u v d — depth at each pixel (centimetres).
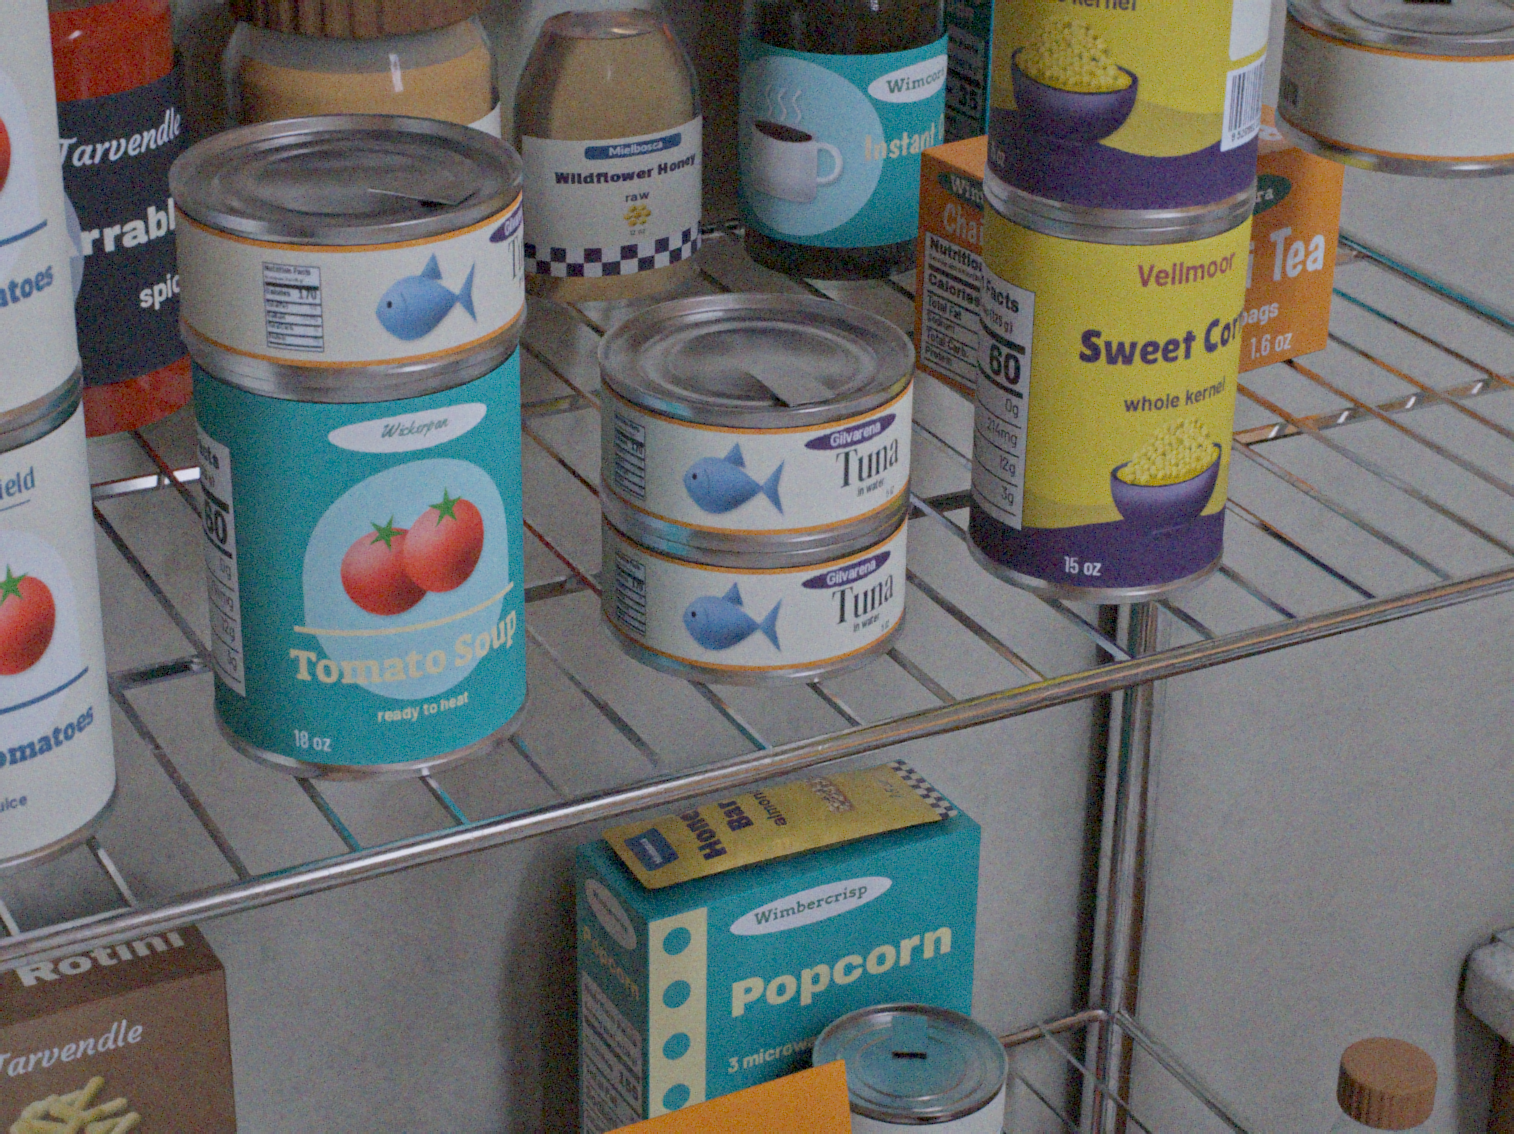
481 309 73.4
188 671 83.7
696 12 113.0
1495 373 102.7
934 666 131.1
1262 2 81.1
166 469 94.1
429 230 71.4
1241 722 141.2
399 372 72.5
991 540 88.0
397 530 74.5
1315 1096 154.2
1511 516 144.2
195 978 108.8
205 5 104.0
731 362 82.5
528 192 104.5
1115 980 140.2
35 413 69.3
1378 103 85.6
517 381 76.5
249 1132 123.8
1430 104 85.1
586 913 121.1
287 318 71.8
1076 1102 146.1
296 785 118.3
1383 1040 105.1
